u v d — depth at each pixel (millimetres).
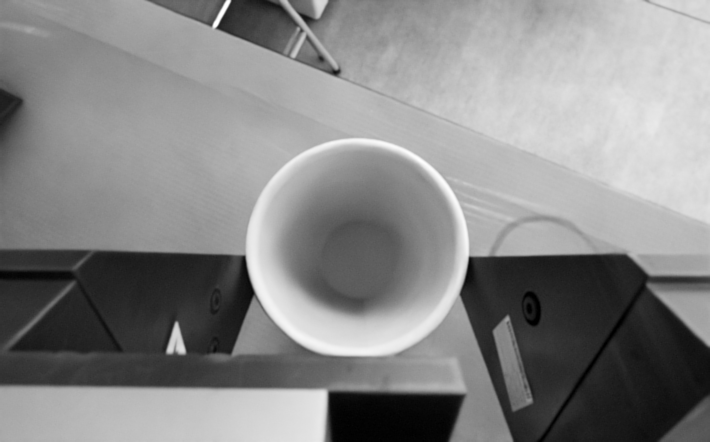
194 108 248
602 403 58
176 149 243
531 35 1220
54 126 250
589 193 228
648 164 1136
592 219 225
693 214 1107
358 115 242
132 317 63
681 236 222
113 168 243
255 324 223
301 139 241
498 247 225
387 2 1260
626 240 223
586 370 61
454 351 216
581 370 63
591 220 225
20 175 245
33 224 239
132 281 63
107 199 240
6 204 242
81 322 52
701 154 1135
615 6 1225
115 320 59
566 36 1215
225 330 108
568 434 67
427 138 238
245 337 222
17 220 240
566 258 67
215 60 253
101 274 55
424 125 239
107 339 57
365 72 1222
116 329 59
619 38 1206
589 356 61
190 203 237
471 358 215
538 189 230
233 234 233
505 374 94
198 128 245
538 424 77
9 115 252
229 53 253
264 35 1259
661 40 1199
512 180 231
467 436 209
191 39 256
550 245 224
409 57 1225
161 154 243
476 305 118
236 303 118
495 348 101
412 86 1208
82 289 52
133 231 236
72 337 50
